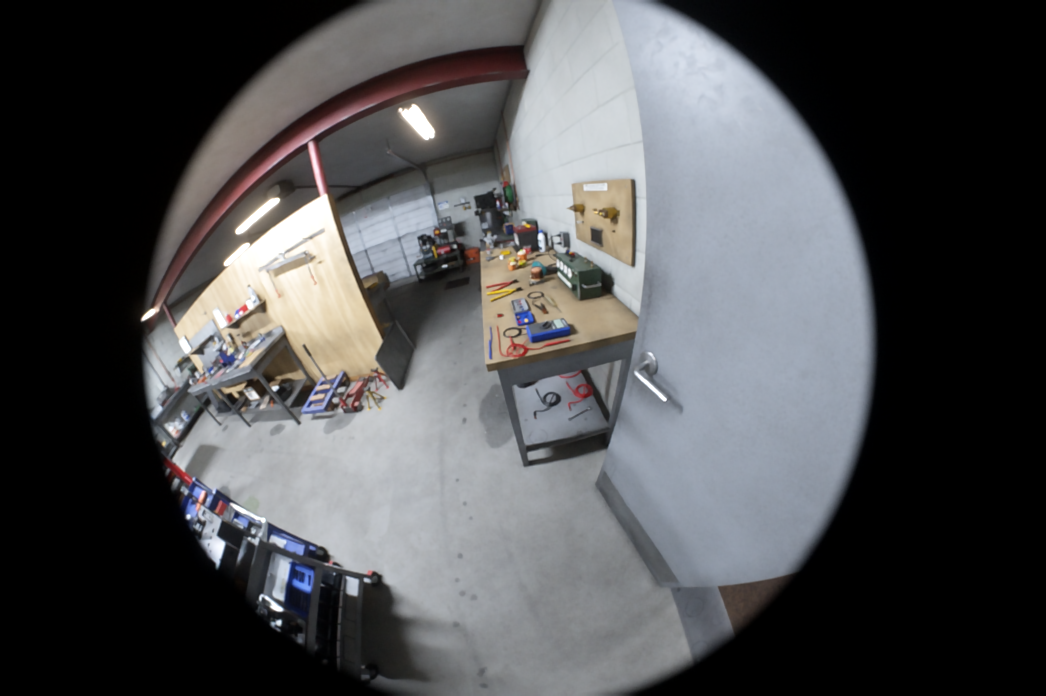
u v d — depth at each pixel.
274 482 1.219
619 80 0.418
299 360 2.079
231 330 1.644
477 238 5.399
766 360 0.220
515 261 1.643
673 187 0.290
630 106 0.454
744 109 0.101
